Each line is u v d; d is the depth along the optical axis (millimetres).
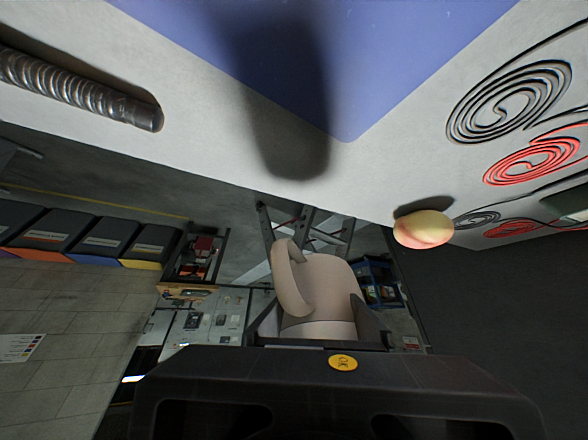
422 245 289
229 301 5004
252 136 188
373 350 72
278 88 146
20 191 1444
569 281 389
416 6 107
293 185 256
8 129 974
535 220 315
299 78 140
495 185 252
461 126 176
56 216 1611
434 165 223
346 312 141
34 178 1311
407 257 710
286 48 124
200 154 208
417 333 2356
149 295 1850
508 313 446
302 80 141
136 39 123
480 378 51
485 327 471
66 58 131
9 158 1099
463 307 521
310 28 116
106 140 192
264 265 3416
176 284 1478
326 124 172
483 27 115
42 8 110
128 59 132
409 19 112
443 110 165
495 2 106
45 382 1313
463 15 111
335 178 244
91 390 1376
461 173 236
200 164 221
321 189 264
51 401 1280
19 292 1502
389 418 54
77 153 1115
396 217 337
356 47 124
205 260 2482
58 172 1258
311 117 166
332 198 284
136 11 109
